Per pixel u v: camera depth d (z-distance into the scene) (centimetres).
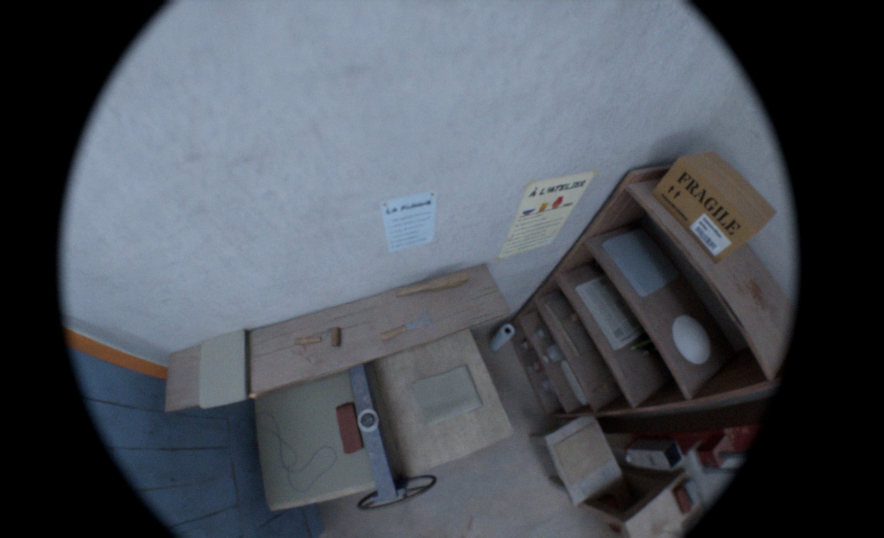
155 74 22.9
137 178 32.2
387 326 89.2
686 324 84.2
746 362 63.6
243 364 77.0
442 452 118.7
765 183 58.2
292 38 27.9
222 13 21.6
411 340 86.5
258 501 103.4
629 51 42.6
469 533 149.6
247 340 83.8
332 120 40.0
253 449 121.4
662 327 87.9
